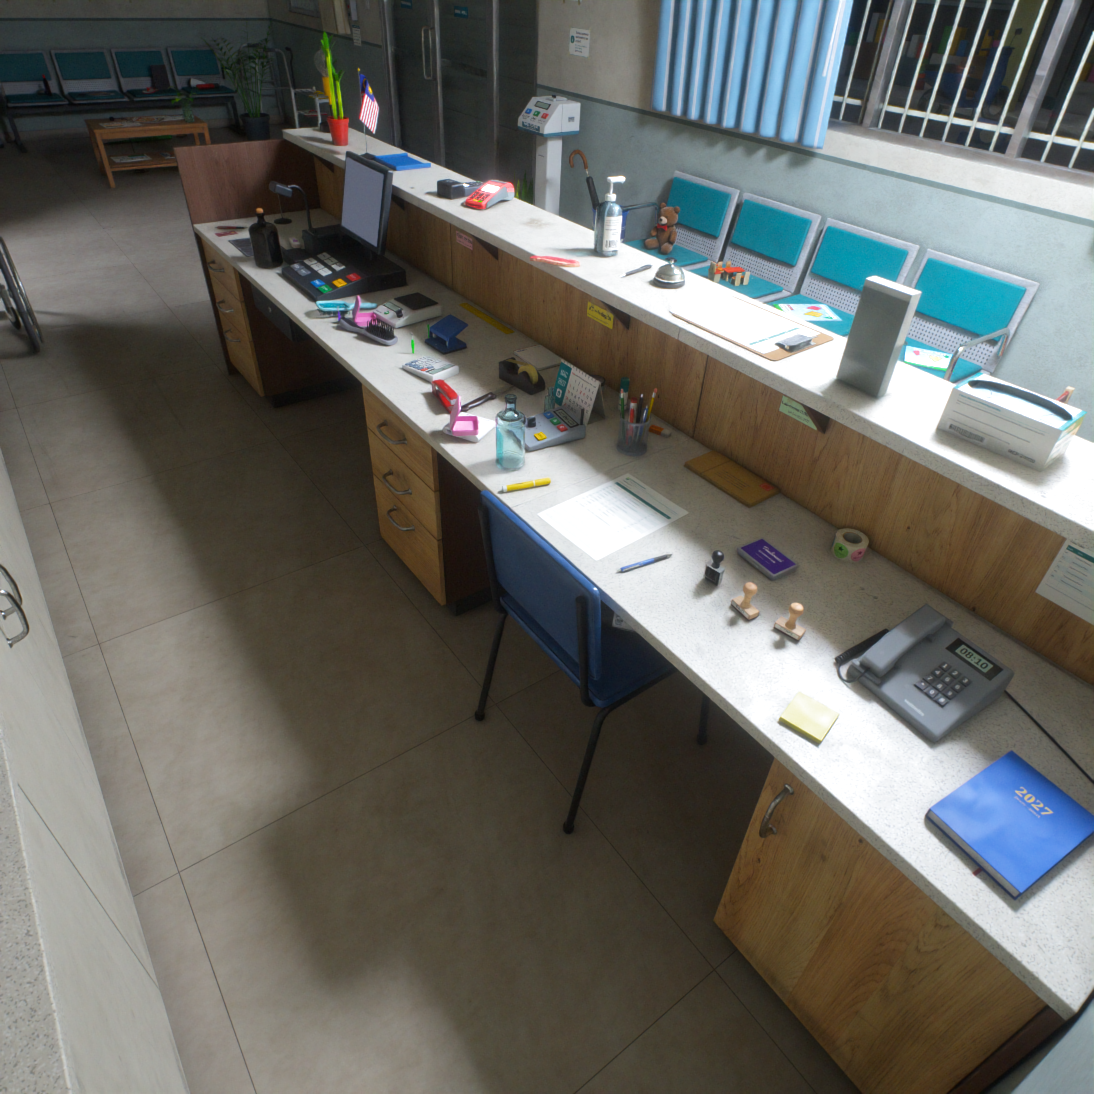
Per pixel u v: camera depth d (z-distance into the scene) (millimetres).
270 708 2175
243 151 3316
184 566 2646
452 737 2123
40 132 7719
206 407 3538
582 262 2110
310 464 3193
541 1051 1526
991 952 1028
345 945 1671
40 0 7218
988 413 1351
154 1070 1169
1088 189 2842
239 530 2819
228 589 2562
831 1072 1519
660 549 1654
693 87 4029
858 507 1680
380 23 6546
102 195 6257
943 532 1531
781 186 3897
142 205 6080
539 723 2174
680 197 4353
